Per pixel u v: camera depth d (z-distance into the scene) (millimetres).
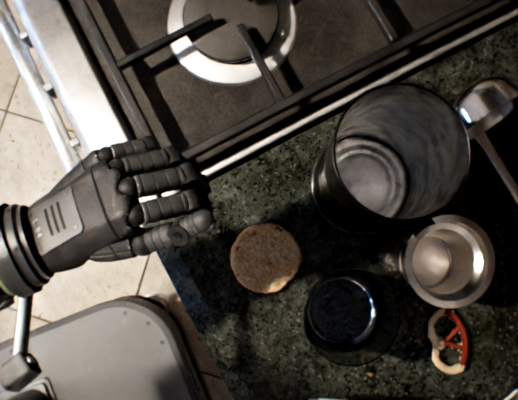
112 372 1298
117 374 1297
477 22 695
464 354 639
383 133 640
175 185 427
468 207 666
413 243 572
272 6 674
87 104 672
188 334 1551
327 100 687
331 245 663
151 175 422
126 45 695
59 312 1558
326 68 691
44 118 840
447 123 499
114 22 698
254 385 649
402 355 651
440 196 515
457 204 667
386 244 663
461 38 677
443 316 655
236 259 651
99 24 698
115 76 645
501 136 674
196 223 410
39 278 432
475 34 677
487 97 595
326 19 697
